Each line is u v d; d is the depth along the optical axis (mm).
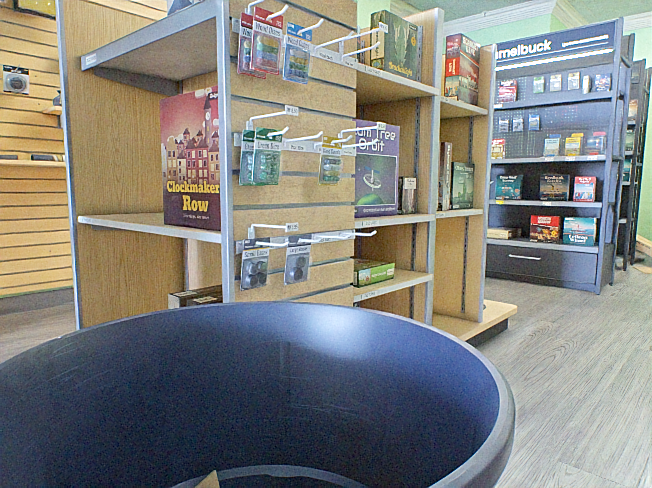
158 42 1297
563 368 1909
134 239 1725
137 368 604
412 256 1714
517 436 1385
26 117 2599
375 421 635
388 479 618
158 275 1810
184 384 649
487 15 5352
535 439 1370
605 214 3146
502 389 399
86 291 1614
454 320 2147
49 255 2750
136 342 602
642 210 5602
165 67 1574
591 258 3229
